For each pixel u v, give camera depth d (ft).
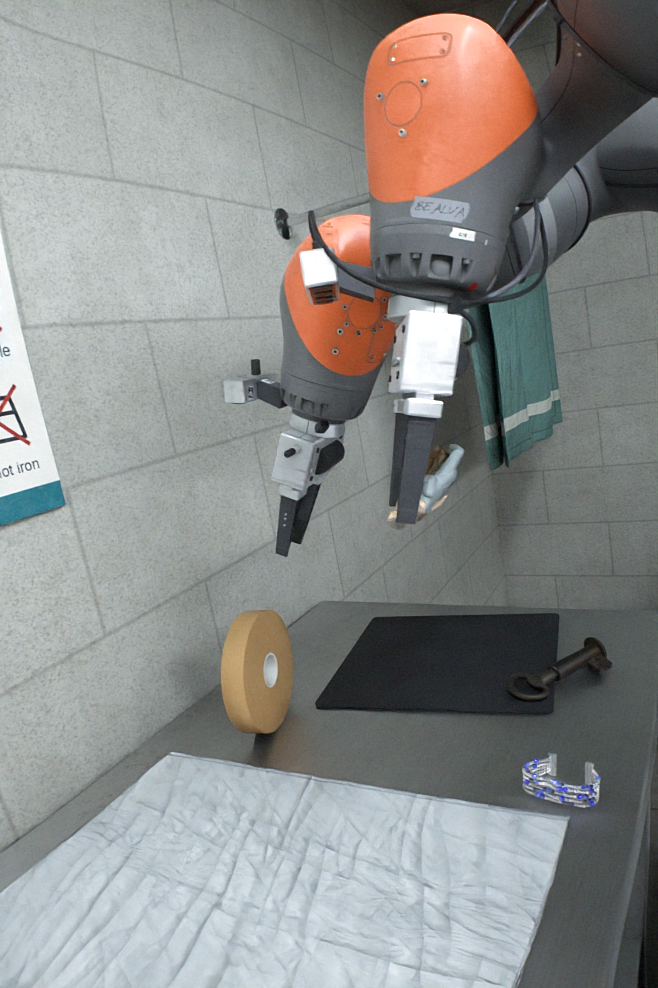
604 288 6.847
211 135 3.613
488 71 1.385
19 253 2.529
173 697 3.133
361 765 2.431
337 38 5.052
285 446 2.256
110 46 2.943
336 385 2.178
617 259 6.711
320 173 4.675
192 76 3.480
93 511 2.788
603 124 1.553
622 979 3.294
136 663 2.946
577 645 3.041
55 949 1.704
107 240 2.931
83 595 2.720
